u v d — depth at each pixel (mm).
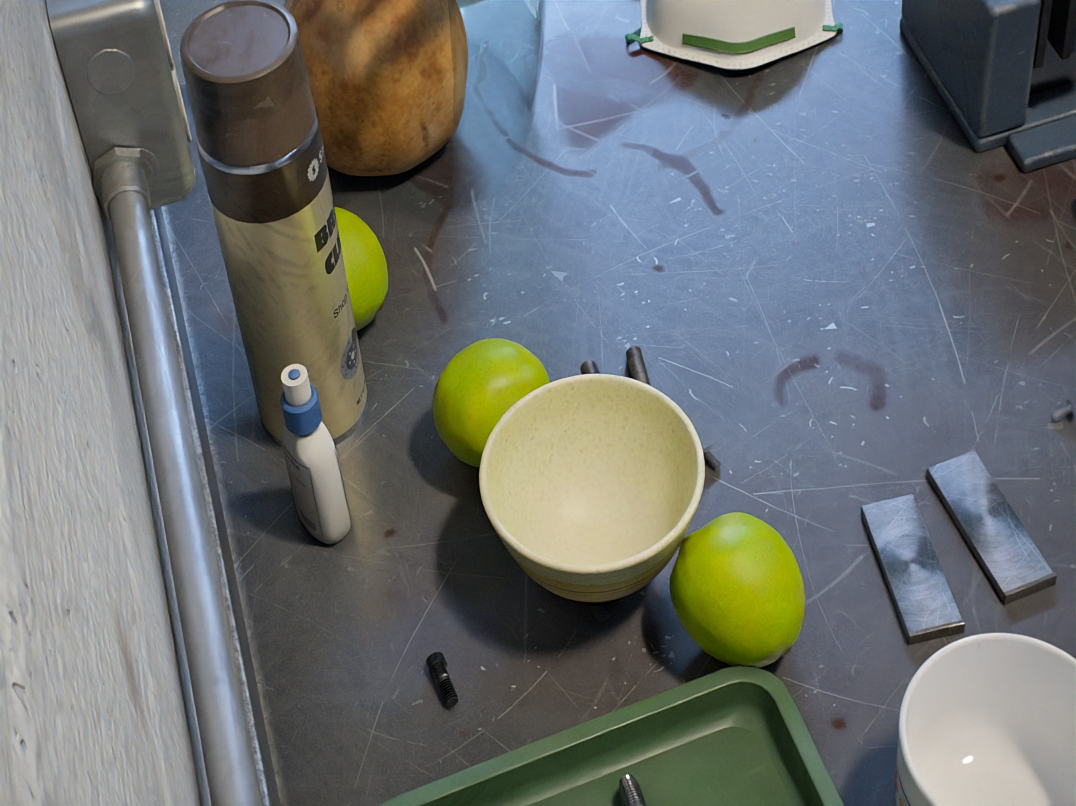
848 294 1156
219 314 1188
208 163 984
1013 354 1115
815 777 927
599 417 1041
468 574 1048
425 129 1215
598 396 1036
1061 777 931
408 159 1223
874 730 967
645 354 1138
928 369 1113
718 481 1074
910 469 1069
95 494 560
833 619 1010
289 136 973
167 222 1243
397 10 1177
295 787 973
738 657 964
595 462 1049
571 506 1047
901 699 977
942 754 943
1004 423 1084
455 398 1049
